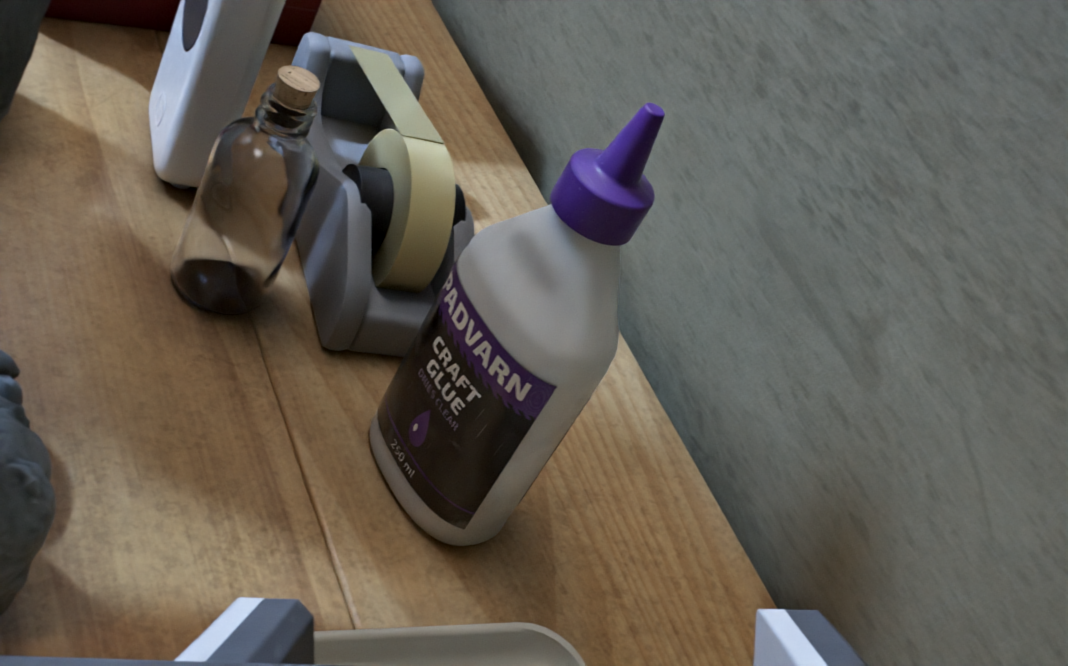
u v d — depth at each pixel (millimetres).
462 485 447
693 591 508
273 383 491
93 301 479
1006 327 452
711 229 581
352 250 502
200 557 418
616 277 417
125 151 550
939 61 481
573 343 410
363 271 502
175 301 498
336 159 574
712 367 577
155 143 542
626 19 639
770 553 542
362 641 404
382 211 514
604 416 563
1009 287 452
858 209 511
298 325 519
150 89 590
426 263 514
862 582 501
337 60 576
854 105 515
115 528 411
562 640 438
